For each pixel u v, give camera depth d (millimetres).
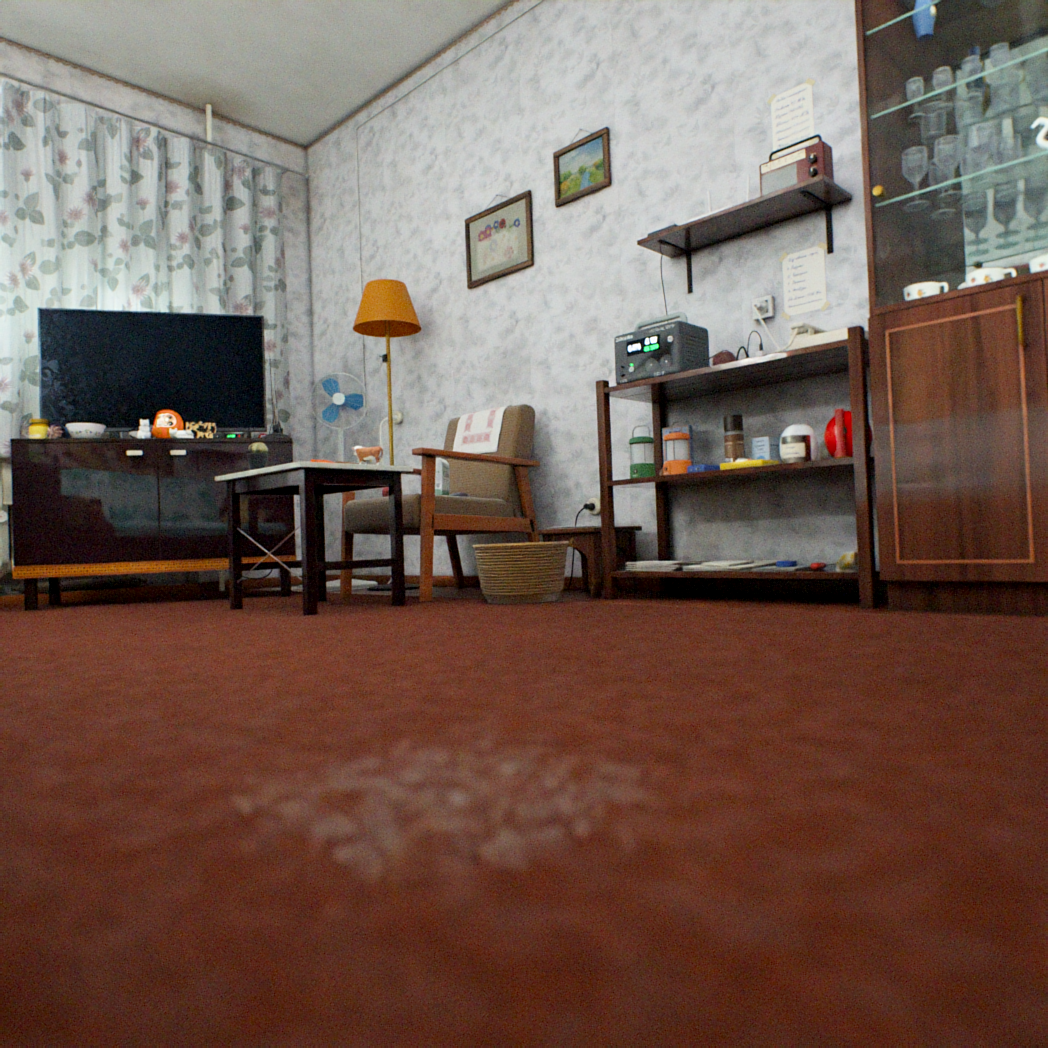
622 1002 380
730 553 2904
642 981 397
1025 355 1860
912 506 2038
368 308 3864
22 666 1626
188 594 4088
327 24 3790
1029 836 560
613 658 1440
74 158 3854
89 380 3618
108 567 3383
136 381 3670
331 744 893
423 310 4142
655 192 3120
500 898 495
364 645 1758
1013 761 736
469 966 417
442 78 4018
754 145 2823
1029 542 1857
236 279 4452
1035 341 1845
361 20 3770
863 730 868
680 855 550
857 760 757
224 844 603
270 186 4563
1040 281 1837
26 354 3718
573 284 3420
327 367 4792
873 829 584
